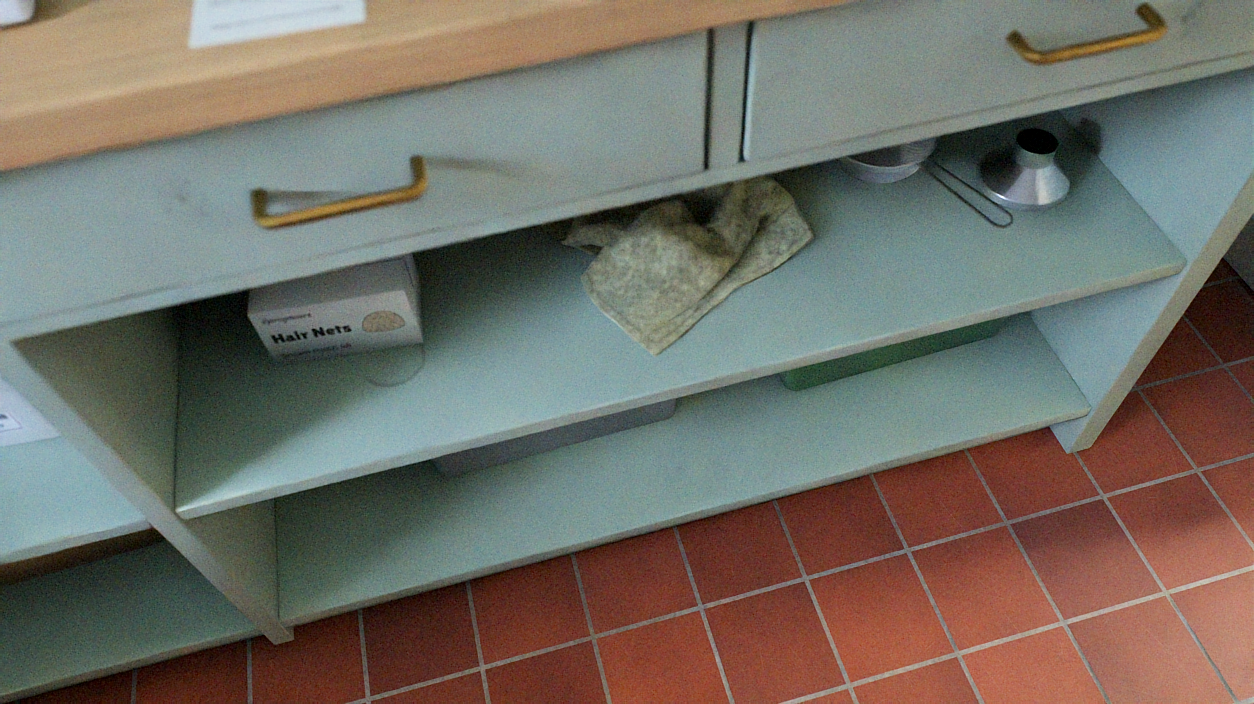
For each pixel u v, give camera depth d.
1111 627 1.224
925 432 1.275
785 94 0.691
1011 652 1.211
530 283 1.071
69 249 0.633
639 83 0.649
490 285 1.072
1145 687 1.177
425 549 1.205
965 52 0.705
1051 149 1.100
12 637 1.159
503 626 1.263
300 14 0.569
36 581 1.203
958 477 1.366
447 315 1.048
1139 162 1.086
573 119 0.658
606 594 1.284
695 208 1.119
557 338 1.021
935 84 0.723
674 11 0.589
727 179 0.749
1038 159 1.077
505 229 0.729
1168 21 0.735
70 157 0.580
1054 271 1.045
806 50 0.664
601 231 1.057
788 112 0.706
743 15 0.604
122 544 1.206
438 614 1.277
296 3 0.576
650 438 1.289
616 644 1.241
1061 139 1.174
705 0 0.588
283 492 0.938
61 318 0.682
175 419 0.978
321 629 1.272
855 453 1.260
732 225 1.067
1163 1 0.717
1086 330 1.261
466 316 1.046
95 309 0.684
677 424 1.301
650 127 0.682
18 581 1.202
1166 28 0.696
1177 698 1.168
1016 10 0.686
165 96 0.544
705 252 1.036
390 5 0.572
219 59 0.547
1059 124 1.191
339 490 1.263
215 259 0.673
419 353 1.017
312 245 0.686
